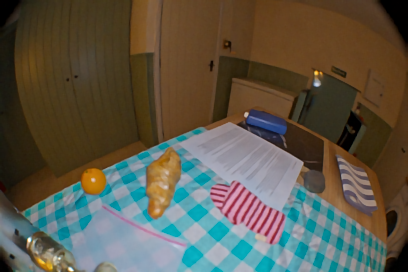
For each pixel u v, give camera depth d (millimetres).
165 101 1408
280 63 1760
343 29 709
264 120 446
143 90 1236
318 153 363
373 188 205
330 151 380
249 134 421
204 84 1683
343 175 245
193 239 170
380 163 796
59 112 920
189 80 1489
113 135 1542
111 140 1548
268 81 2041
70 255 83
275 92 1521
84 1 491
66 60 746
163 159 239
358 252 81
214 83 1782
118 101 1400
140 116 1536
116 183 236
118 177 249
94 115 1253
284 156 341
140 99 1368
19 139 719
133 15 921
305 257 127
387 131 664
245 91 1834
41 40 406
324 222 171
